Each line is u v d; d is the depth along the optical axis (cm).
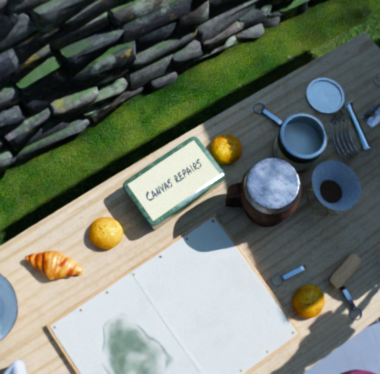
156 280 116.7
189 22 189.8
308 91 131.5
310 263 121.0
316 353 115.7
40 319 115.3
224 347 113.4
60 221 121.3
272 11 217.6
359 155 119.3
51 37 161.0
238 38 219.9
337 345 116.3
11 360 112.5
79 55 169.2
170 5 175.5
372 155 128.5
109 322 113.9
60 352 113.6
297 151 121.1
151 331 113.7
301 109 130.9
